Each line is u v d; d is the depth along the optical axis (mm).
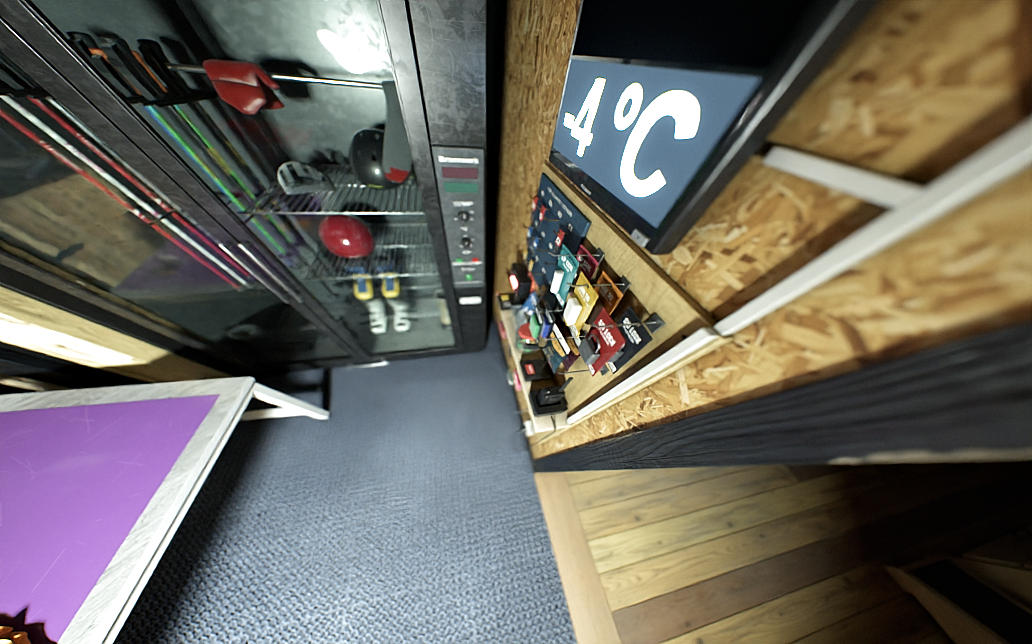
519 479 1448
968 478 1676
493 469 1472
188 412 927
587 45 366
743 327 268
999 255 137
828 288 202
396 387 1767
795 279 209
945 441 157
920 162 156
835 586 1248
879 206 173
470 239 989
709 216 286
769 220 233
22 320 832
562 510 1362
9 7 418
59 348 966
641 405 450
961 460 1758
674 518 1382
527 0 670
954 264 150
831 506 1490
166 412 920
